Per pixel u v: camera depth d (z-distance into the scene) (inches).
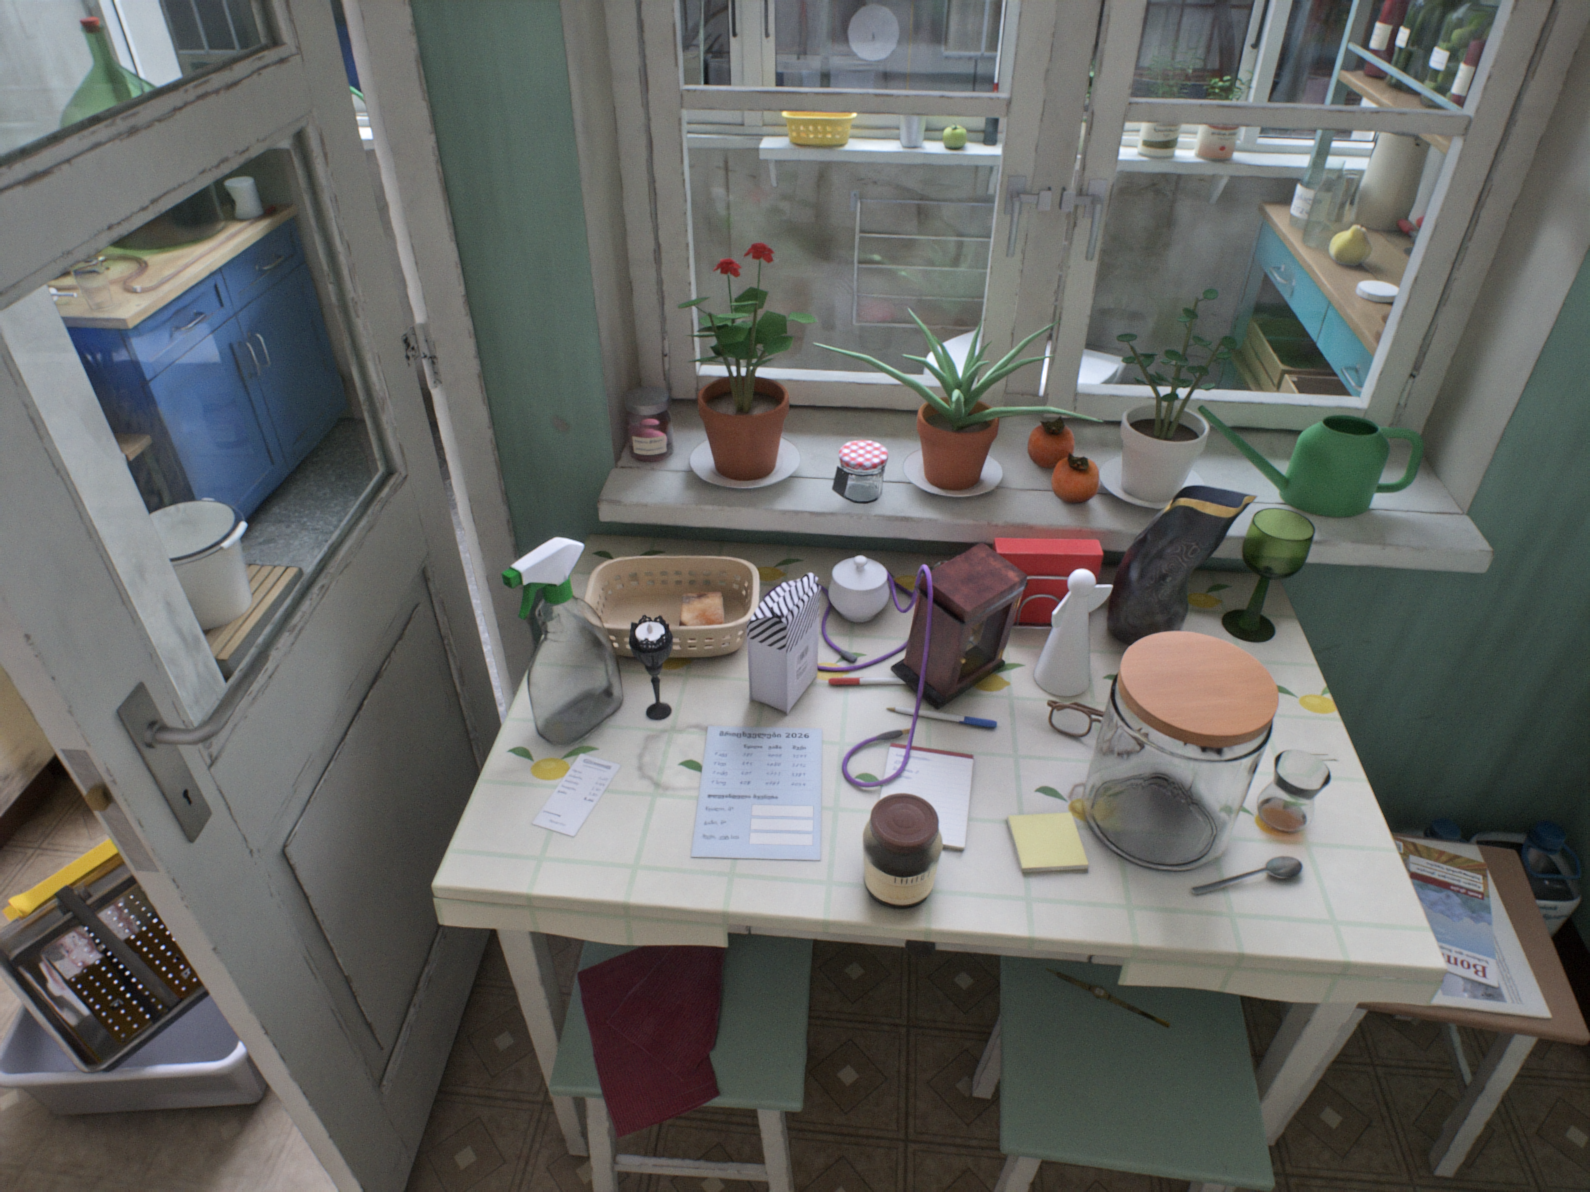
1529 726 69.68
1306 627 66.44
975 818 48.47
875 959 75.84
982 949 47.53
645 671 56.44
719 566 60.18
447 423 63.42
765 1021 53.50
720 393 62.97
